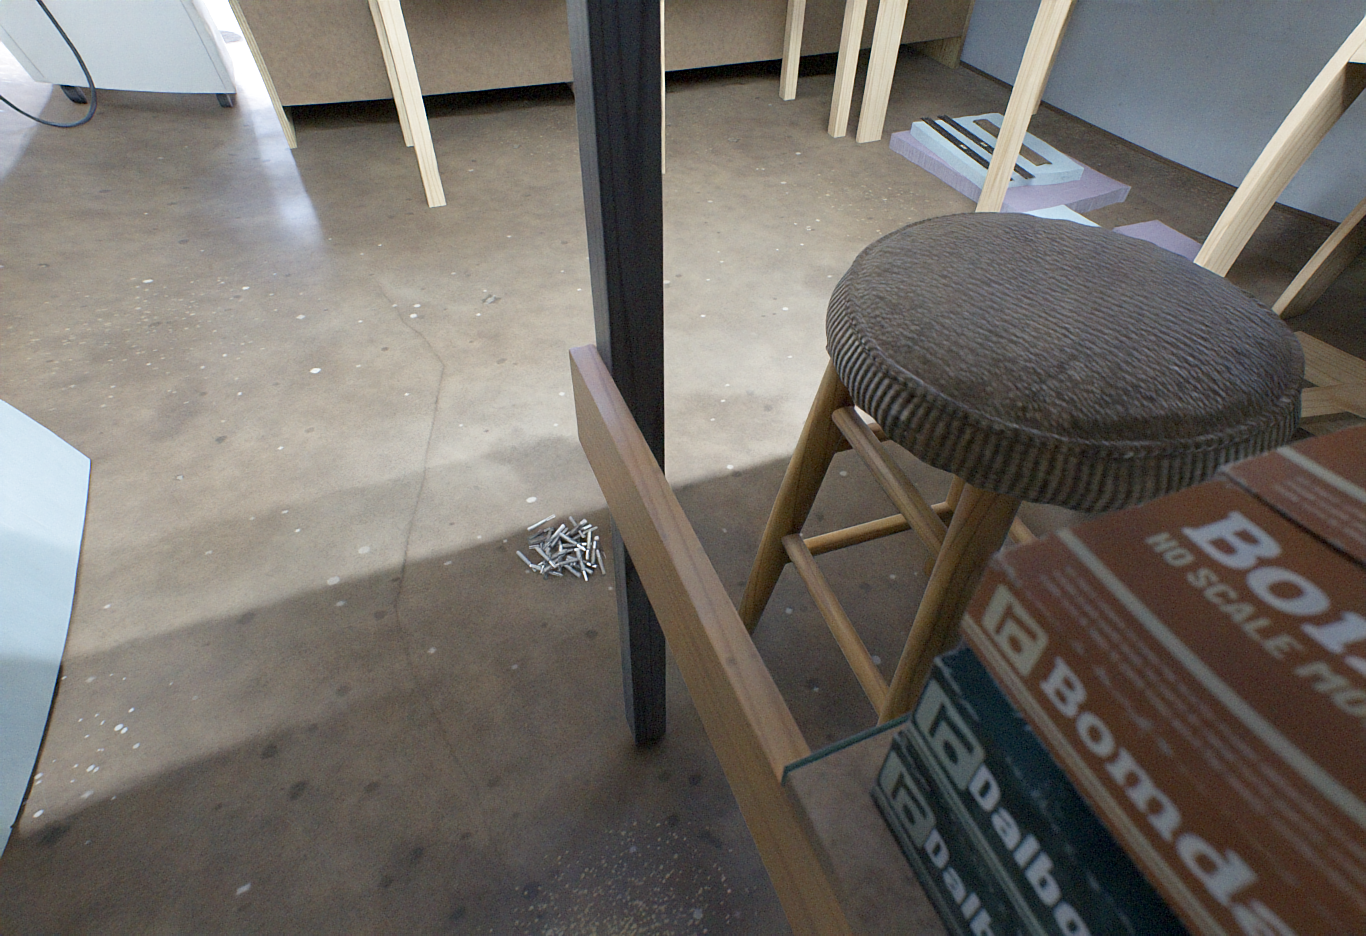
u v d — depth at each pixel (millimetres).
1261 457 219
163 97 2177
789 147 2137
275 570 1042
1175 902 166
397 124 2159
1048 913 208
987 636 201
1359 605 184
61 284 1511
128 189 1797
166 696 913
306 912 759
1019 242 590
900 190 1957
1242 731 160
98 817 827
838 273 1654
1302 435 1305
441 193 1801
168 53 2042
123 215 1713
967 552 531
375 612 998
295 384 1327
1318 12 1791
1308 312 1573
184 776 849
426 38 1972
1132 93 2136
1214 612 180
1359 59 1126
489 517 1120
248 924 755
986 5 2521
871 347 519
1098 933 192
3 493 995
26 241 1607
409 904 761
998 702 219
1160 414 461
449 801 829
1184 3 1991
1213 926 160
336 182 1887
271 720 891
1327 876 143
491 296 1547
